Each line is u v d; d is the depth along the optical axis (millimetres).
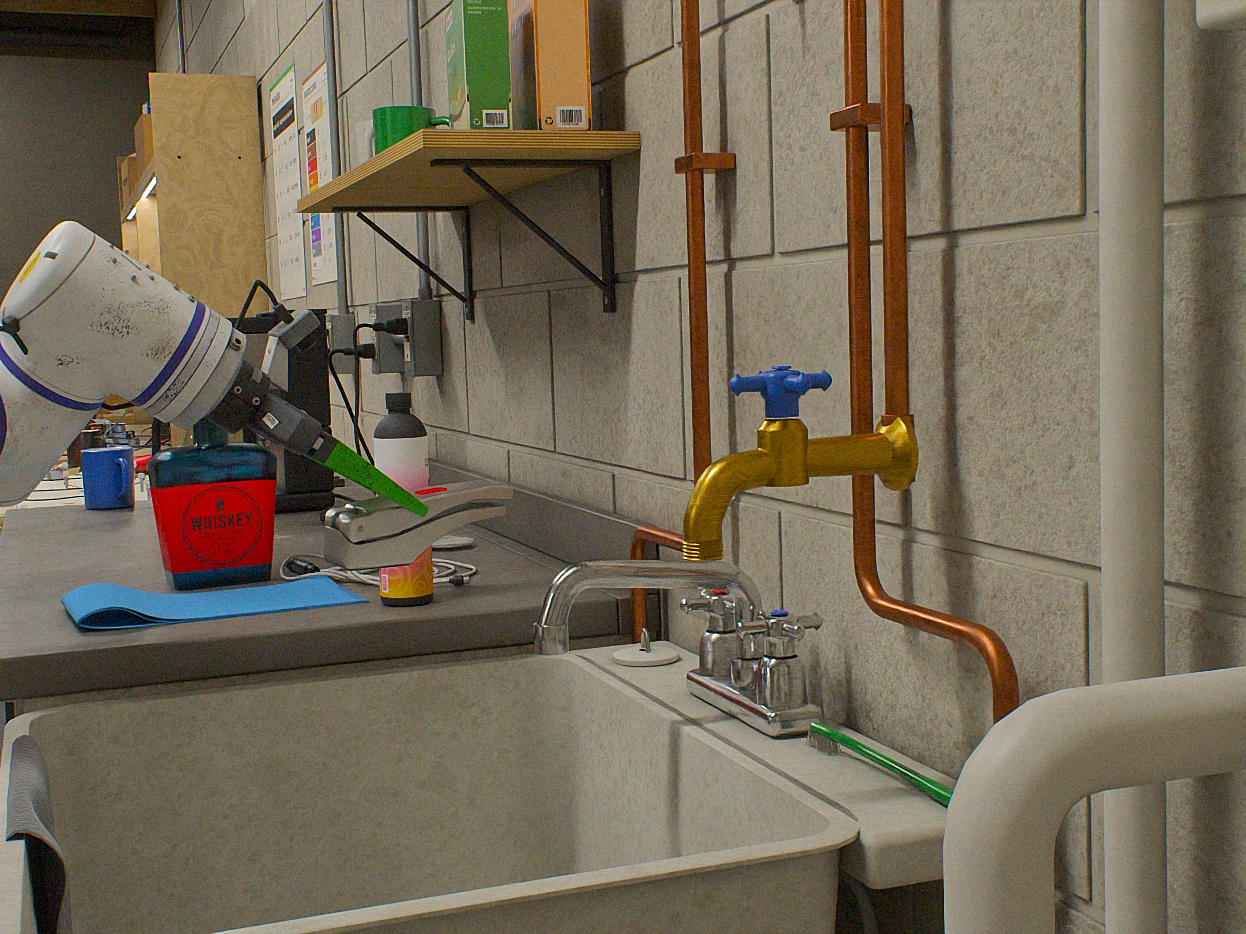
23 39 6882
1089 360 896
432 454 2461
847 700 1199
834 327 1181
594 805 1384
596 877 877
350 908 1409
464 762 1444
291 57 3532
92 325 1203
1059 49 904
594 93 1652
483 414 2156
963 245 1016
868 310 1075
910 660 1105
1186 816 842
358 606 1543
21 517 2441
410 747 1427
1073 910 945
